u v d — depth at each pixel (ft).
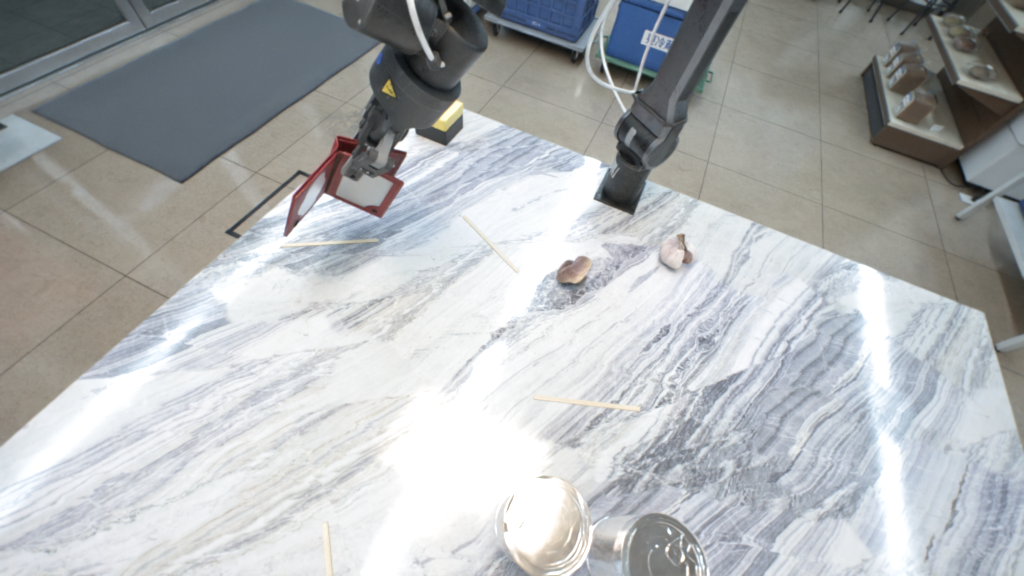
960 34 6.853
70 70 5.999
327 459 1.393
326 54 6.956
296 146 5.645
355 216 1.998
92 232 4.514
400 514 1.328
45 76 5.845
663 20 6.520
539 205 2.185
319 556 1.242
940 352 1.952
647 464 1.506
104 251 4.401
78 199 4.737
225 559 1.210
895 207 6.464
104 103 5.666
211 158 5.303
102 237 4.494
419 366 1.614
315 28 7.382
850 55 9.507
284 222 1.928
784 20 10.202
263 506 1.296
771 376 1.772
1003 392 1.866
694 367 1.753
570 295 1.886
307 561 1.232
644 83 7.664
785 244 2.241
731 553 1.375
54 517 1.215
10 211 4.540
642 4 6.472
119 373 1.466
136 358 1.503
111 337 3.898
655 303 1.917
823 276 2.140
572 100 7.062
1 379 3.576
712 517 1.431
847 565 1.394
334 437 1.434
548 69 7.541
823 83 8.542
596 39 7.665
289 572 1.212
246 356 1.555
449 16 0.927
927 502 1.545
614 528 1.176
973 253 6.068
